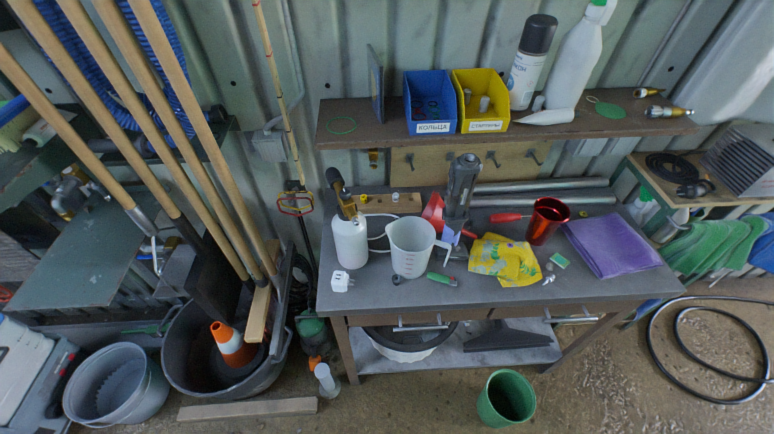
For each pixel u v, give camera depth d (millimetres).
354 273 884
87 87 566
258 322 1013
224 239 907
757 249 956
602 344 1575
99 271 817
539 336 1389
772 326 1621
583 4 728
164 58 529
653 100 831
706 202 904
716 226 894
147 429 1369
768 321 1638
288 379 1491
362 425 1369
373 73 736
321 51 776
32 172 677
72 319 1697
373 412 1400
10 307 755
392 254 923
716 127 1019
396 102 842
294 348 1583
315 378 1492
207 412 1321
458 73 805
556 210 893
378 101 742
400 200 1022
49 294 776
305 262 1402
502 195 1072
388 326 1456
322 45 766
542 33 667
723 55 733
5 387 1107
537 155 1028
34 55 749
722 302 1710
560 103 763
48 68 772
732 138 944
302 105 885
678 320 1631
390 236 966
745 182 883
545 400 1420
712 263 970
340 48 782
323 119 794
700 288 1764
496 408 1398
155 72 800
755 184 866
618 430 1343
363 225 784
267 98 862
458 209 752
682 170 981
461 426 1361
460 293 840
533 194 1073
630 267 872
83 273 814
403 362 1363
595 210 1023
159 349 1570
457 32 759
